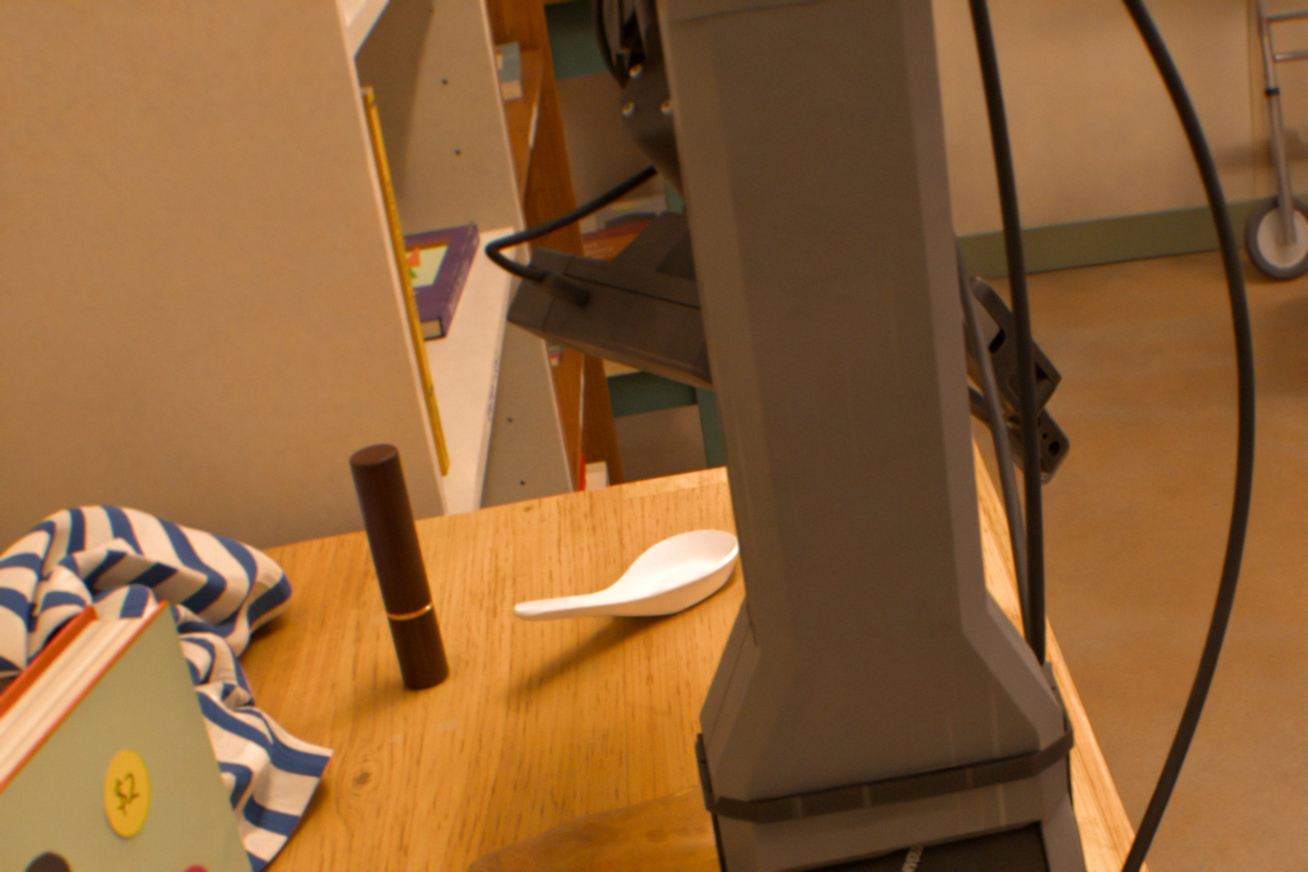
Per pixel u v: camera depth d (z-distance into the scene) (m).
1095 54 3.430
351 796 0.825
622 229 3.221
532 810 0.800
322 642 0.943
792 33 0.350
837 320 0.382
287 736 0.823
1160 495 2.821
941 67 3.410
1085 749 0.793
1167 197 3.593
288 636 0.953
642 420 3.255
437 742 0.853
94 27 0.913
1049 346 3.331
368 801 0.820
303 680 0.914
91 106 0.934
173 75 0.933
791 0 0.346
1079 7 3.379
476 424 1.370
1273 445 2.924
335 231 0.991
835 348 0.385
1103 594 2.599
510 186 1.736
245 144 0.958
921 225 0.375
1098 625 2.534
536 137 2.475
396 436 1.057
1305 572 2.595
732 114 0.356
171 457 1.043
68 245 0.971
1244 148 3.558
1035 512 0.478
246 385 1.028
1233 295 0.476
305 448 1.053
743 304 0.378
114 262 0.980
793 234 0.371
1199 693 0.489
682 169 0.388
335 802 0.822
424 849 0.786
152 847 0.445
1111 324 3.389
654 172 0.720
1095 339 3.338
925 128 0.367
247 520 1.070
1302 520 2.717
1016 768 0.444
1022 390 0.469
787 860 0.450
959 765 0.444
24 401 1.012
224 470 1.052
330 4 0.927
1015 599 0.899
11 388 1.007
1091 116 3.492
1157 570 2.638
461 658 0.912
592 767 0.822
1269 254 3.462
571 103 3.356
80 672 0.432
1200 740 2.293
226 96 0.943
